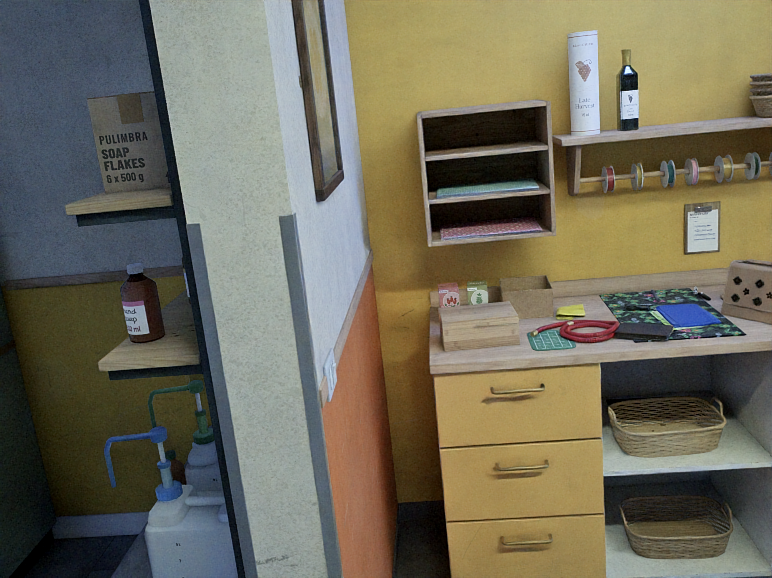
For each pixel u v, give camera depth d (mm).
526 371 2236
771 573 2379
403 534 2966
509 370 2238
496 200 2702
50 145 2764
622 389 2851
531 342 2326
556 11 2534
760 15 2497
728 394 2647
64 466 3111
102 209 1465
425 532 2964
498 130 2638
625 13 2522
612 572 2448
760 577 2441
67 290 2907
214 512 1811
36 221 2843
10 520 2851
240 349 1452
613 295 2711
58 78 2698
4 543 2803
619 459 2397
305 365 1450
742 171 2631
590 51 2422
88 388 3011
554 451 2297
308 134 1613
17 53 2684
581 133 2493
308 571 1573
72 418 3050
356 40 2599
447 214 2726
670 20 2518
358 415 2067
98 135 1571
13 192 2819
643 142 2626
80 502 3151
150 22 1372
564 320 2507
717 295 2602
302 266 1424
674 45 2538
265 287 1417
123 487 3119
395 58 2606
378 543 2286
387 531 2572
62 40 2663
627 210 2691
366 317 2463
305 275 1458
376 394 2578
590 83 2447
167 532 1758
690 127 2391
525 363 2213
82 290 2903
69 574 2933
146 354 1568
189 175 1370
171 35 1308
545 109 2359
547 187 2454
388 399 2940
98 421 3046
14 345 2964
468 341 2319
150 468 3087
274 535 1555
